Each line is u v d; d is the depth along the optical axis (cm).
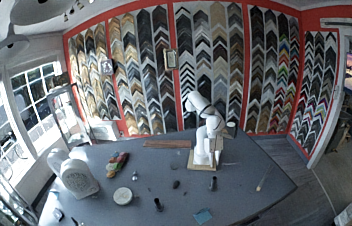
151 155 111.0
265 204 59.8
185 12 152.6
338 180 101.2
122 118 252.6
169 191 78.7
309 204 99.2
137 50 187.8
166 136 135.0
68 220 49.2
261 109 212.4
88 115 252.9
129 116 244.9
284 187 65.9
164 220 60.5
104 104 237.8
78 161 68.4
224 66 187.2
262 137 243.0
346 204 56.3
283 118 215.3
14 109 88.7
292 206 109.3
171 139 129.9
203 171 91.8
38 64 130.3
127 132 268.0
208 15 153.2
